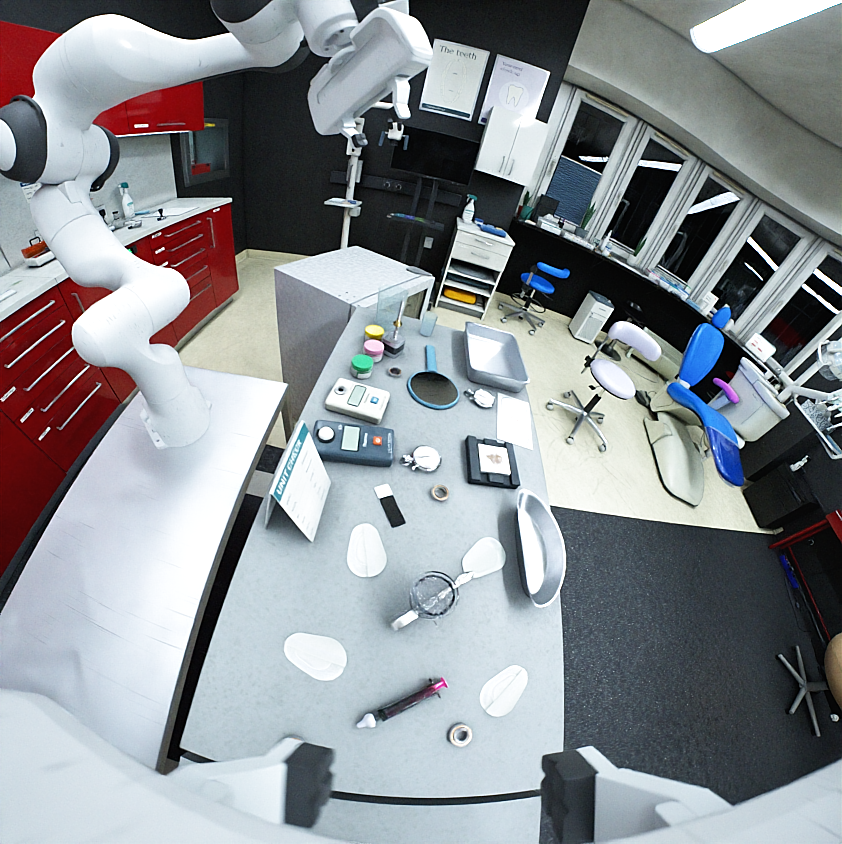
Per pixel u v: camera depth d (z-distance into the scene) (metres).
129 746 0.234
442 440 0.573
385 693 0.287
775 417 1.406
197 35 0.963
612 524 1.541
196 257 1.606
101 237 0.320
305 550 0.393
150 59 0.181
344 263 1.120
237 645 0.289
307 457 0.378
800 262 1.465
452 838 0.176
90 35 0.121
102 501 0.488
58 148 0.196
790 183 1.129
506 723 0.272
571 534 1.457
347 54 0.200
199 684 0.244
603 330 3.291
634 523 1.570
